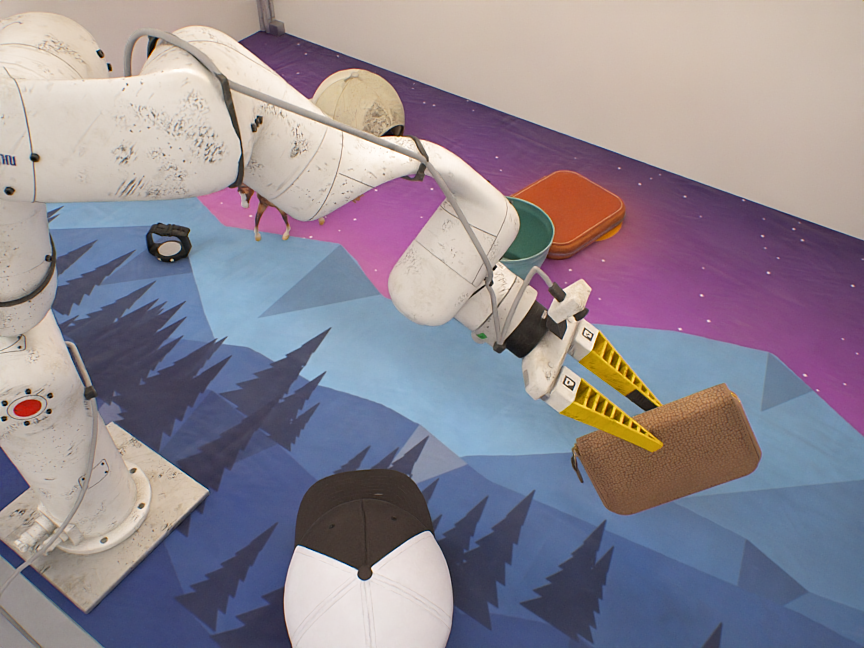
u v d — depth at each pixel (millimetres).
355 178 571
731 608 837
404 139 607
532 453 976
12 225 569
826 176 1272
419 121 1550
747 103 1274
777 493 942
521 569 863
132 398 1026
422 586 736
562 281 1212
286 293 1178
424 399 1035
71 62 503
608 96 1417
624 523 908
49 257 618
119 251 1240
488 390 1049
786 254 1272
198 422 999
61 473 761
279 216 1316
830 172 1264
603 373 784
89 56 528
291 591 746
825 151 1248
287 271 1215
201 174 479
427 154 589
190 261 1227
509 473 954
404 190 1379
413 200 1358
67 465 757
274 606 827
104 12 1458
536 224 1189
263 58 1727
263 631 808
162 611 821
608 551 881
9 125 444
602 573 862
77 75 502
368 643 700
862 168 1230
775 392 1058
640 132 1424
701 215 1344
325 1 1686
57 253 1233
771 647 809
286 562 863
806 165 1280
